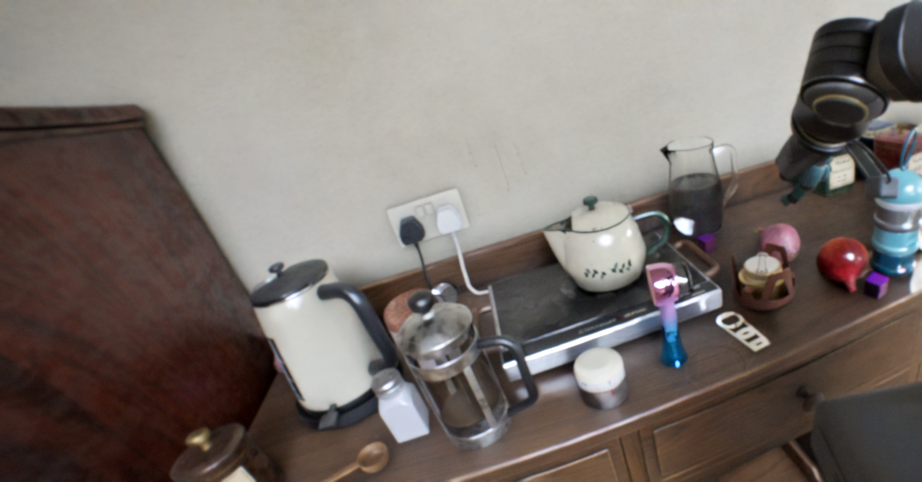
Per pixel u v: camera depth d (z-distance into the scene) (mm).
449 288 828
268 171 736
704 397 555
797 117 361
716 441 628
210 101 665
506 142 851
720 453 651
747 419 629
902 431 383
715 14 865
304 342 557
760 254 698
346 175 784
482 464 509
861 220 834
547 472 552
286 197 764
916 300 622
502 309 726
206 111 668
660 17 837
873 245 668
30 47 586
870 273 681
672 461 617
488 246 890
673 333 578
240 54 653
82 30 590
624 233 676
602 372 531
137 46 611
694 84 913
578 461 560
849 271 635
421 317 483
